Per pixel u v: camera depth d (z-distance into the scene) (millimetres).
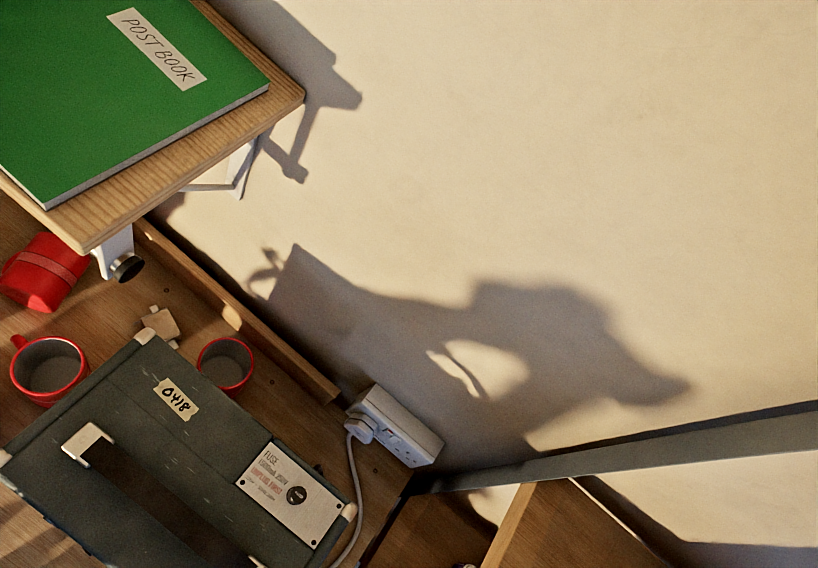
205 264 882
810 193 303
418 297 596
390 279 603
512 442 702
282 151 555
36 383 748
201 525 482
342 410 920
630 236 389
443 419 771
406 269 573
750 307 373
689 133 317
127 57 397
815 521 482
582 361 513
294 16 426
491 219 455
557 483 626
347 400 937
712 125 307
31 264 737
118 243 442
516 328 535
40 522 693
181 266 841
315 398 906
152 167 383
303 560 535
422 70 393
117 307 835
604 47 312
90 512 480
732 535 567
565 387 556
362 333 731
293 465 572
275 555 527
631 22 295
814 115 278
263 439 566
